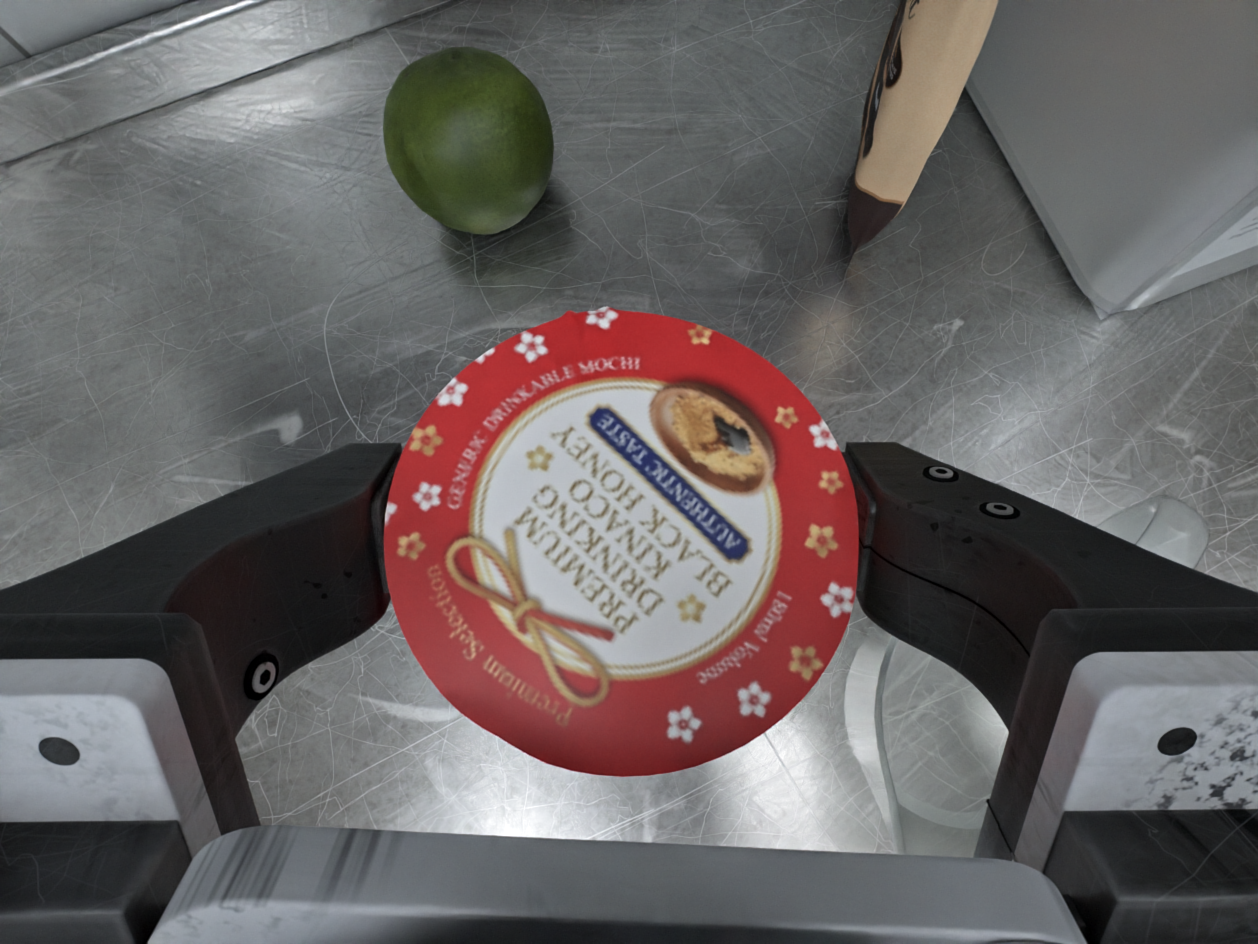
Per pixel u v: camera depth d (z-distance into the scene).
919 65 0.250
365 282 0.380
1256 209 0.270
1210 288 0.355
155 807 0.064
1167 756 0.063
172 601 0.088
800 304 0.365
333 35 0.405
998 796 0.077
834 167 0.380
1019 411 0.347
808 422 0.127
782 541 0.121
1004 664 0.104
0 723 0.060
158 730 0.062
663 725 0.111
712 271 0.371
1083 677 0.063
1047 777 0.068
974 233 0.368
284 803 0.328
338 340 0.374
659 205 0.380
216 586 0.097
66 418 0.373
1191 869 0.061
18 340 0.384
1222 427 0.341
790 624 0.117
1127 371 0.349
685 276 0.371
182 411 0.370
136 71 0.385
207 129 0.405
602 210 0.382
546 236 0.380
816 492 0.123
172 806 0.064
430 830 0.322
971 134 0.380
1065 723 0.065
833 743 0.321
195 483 0.362
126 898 0.058
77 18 0.370
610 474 0.122
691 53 0.399
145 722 0.060
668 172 0.384
